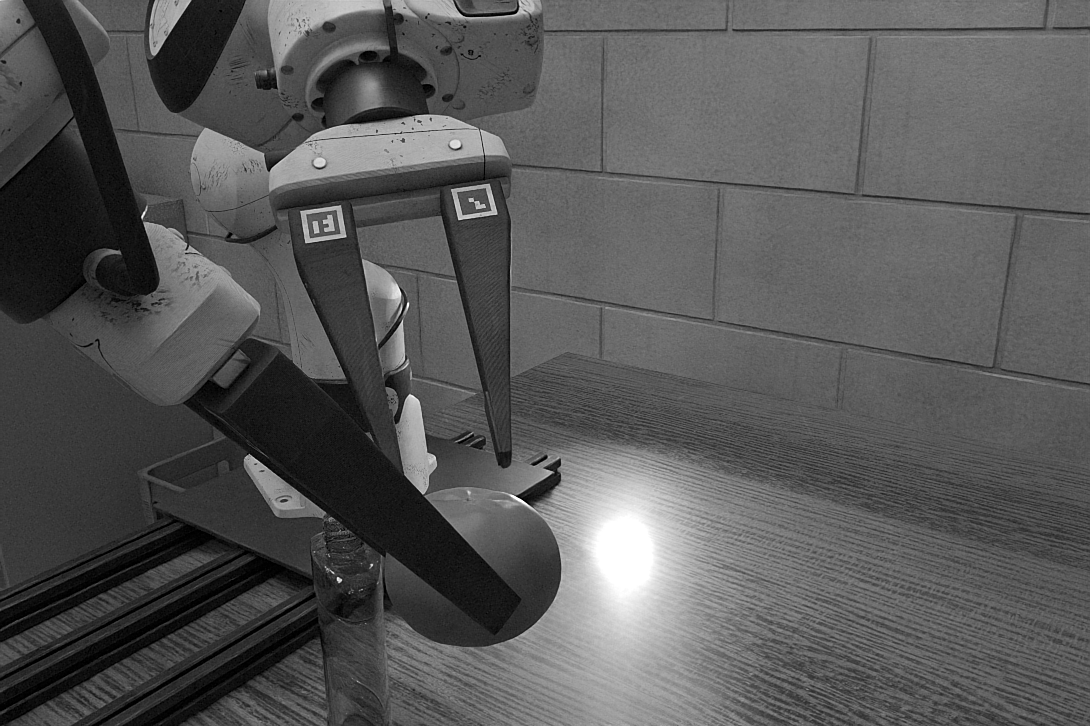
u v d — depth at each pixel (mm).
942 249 1455
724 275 1667
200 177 855
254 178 847
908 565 956
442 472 1078
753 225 1613
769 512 1060
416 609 344
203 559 981
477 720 752
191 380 249
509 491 1033
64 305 258
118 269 228
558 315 1890
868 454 1196
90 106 196
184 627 872
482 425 1295
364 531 285
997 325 1441
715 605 894
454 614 339
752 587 922
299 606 855
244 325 254
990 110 1368
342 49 455
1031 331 1417
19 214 250
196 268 254
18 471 2234
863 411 1594
